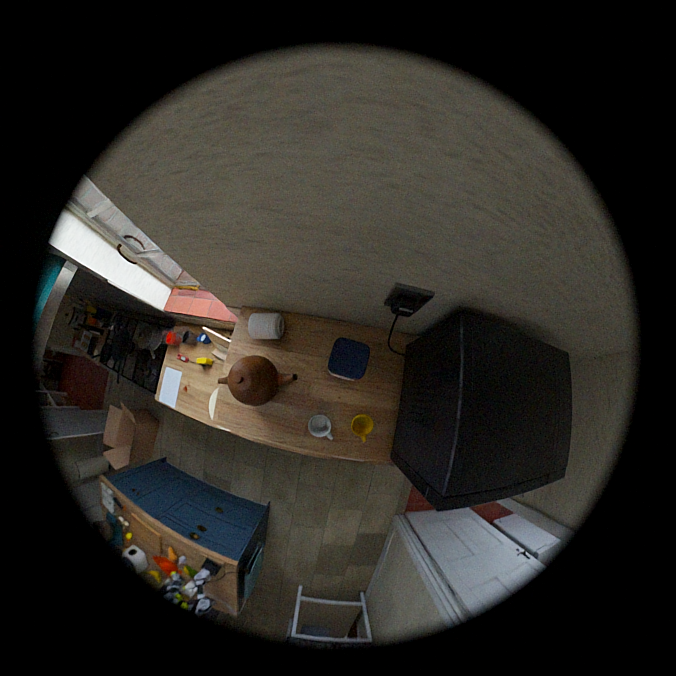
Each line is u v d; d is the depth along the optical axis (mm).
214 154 106
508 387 237
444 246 197
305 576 1179
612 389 207
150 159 88
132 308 888
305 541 1342
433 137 80
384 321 492
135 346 964
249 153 112
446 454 223
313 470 1587
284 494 1499
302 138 100
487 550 695
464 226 156
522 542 794
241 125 83
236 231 229
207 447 1572
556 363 253
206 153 103
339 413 475
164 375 891
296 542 1332
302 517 1432
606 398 224
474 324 263
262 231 229
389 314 442
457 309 338
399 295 332
